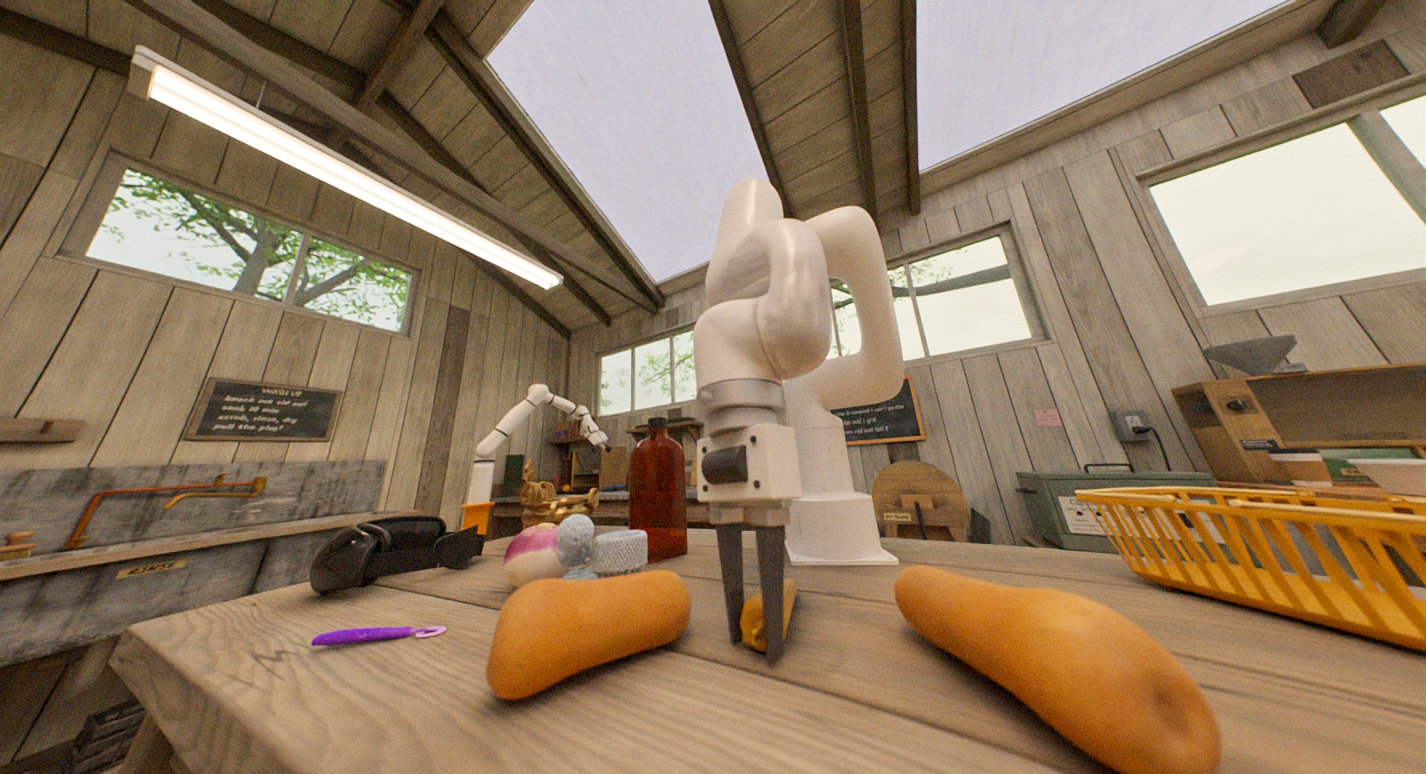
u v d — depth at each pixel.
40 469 1.421
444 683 0.228
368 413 2.138
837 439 0.477
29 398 1.449
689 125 1.932
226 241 5.499
